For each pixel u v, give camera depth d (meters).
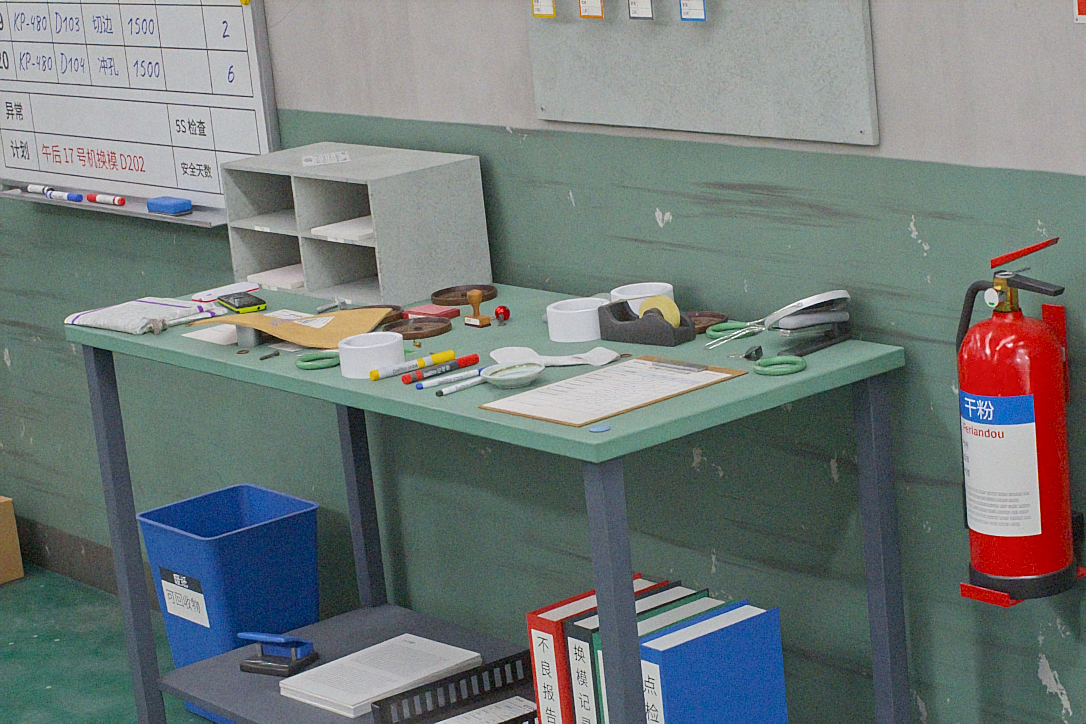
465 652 4.805
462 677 4.586
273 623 5.258
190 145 5.454
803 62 3.985
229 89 5.285
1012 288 3.639
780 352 3.959
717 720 3.978
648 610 4.080
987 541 3.690
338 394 4.079
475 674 4.602
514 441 3.742
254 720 4.641
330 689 4.686
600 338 4.208
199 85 5.372
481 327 4.370
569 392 3.869
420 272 4.624
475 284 4.663
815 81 3.974
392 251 4.582
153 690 4.901
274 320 4.414
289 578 5.262
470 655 4.787
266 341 4.441
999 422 3.630
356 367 4.105
